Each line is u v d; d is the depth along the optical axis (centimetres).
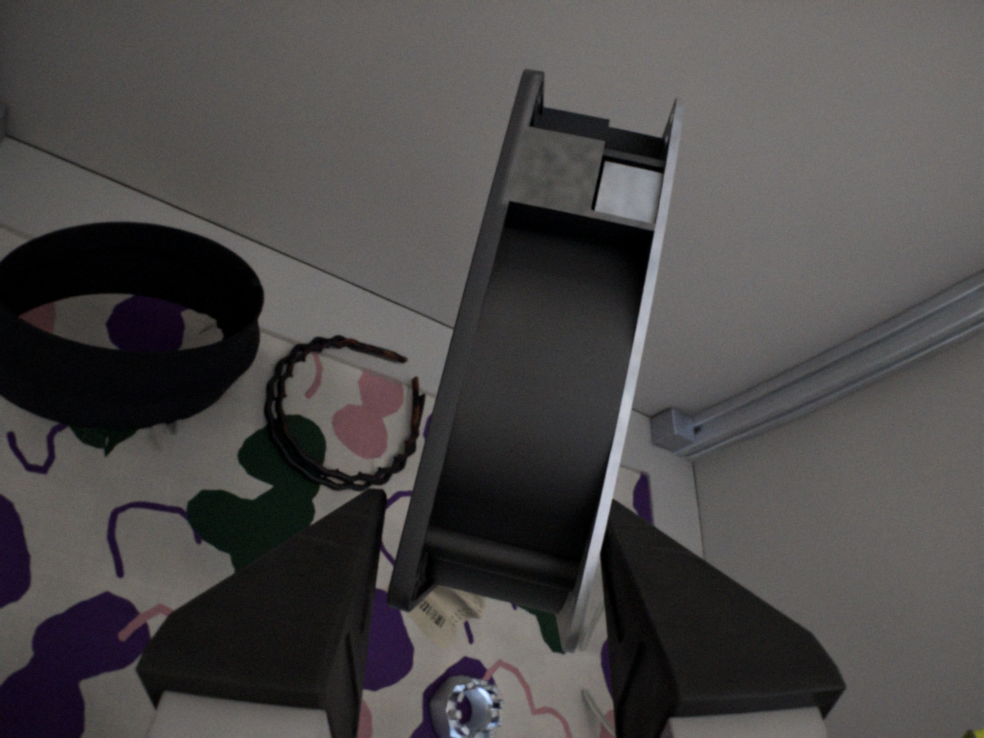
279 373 47.6
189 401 38.5
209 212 49.1
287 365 48.0
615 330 12.3
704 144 42.5
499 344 12.3
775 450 69.6
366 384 53.2
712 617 9.2
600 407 11.9
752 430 71.5
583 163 12.9
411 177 46.1
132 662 33.6
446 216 49.5
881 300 56.1
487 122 41.8
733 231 49.7
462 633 48.7
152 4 33.3
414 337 58.8
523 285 12.7
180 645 7.8
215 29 35.2
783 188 45.4
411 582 11.6
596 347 12.2
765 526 67.3
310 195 47.7
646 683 8.8
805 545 62.4
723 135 41.7
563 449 11.9
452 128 42.3
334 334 53.3
